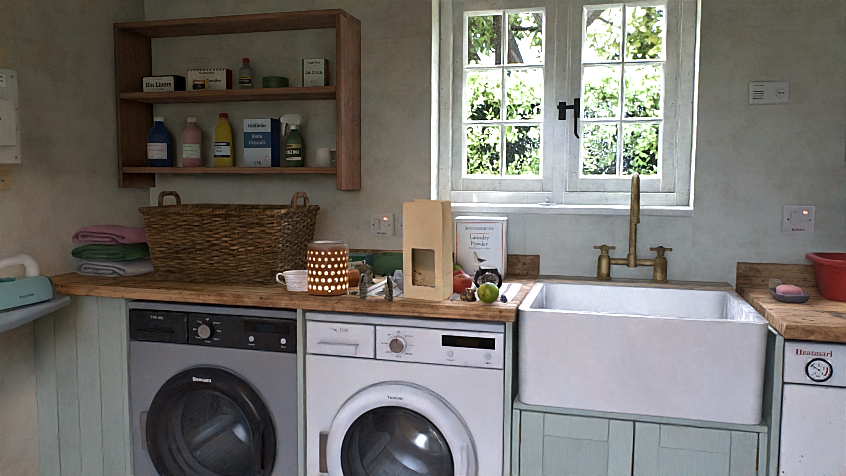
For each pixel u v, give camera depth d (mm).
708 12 2207
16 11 2167
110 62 2579
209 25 2516
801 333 1610
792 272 2187
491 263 2299
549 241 2402
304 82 2469
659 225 2300
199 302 2041
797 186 2180
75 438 2254
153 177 2794
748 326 1676
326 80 2461
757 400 1691
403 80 2495
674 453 1774
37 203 2268
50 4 2297
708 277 2273
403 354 1929
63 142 2368
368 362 1964
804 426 1662
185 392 2105
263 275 2152
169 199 2799
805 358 1649
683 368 1726
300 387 2017
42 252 2293
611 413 1801
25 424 2246
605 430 1809
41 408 2281
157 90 2623
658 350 1738
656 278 2249
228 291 2034
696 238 2273
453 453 1873
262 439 2025
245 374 2075
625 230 2331
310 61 2459
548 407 1845
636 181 2099
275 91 2417
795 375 1658
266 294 1986
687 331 1715
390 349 1917
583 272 2380
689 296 2162
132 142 2666
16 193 2186
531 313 1816
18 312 1836
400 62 2493
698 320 1706
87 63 2466
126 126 2630
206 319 2090
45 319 2246
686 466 1768
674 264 2298
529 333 1823
